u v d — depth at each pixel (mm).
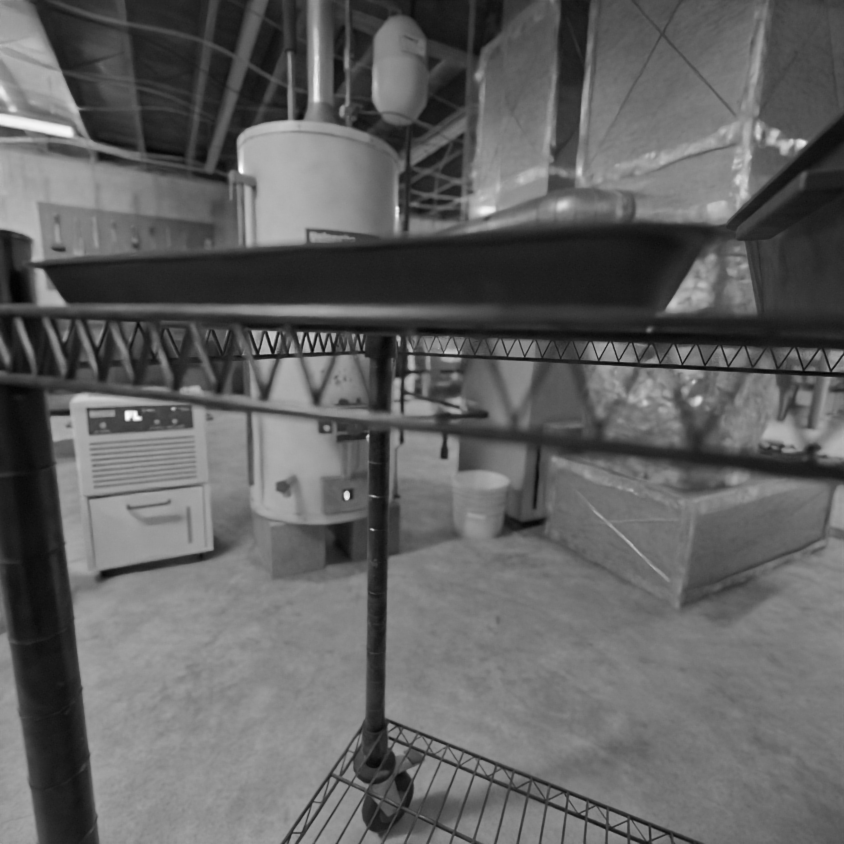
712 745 994
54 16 2765
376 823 777
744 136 1224
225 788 868
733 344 201
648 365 530
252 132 1401
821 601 1570
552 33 1755
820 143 239
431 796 865
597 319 113
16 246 242
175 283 198
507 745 978
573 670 1206
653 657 1265
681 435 1506
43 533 266
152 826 798
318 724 1016
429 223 6306
